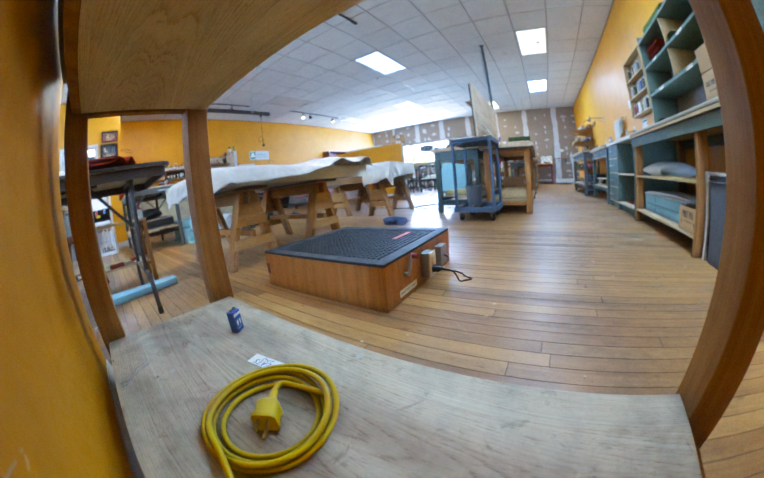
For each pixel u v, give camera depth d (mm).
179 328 489
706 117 571
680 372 326
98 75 245
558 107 8336
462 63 5086
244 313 570
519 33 3537
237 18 272
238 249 1706
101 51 198
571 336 640
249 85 5021
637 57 1900
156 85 375
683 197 1102
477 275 1248
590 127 5482
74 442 96
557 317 758
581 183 4670
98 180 779
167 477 150
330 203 2516
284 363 381
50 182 285
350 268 1045
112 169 818
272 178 1603
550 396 244
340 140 11388
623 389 382
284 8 279
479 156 3283
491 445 203
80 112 314
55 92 265
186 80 405
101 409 233
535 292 968
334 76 5440
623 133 3170
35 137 181
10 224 105
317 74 5185
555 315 772
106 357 626
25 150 145
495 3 2753
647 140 1395
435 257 1231
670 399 151
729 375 82
